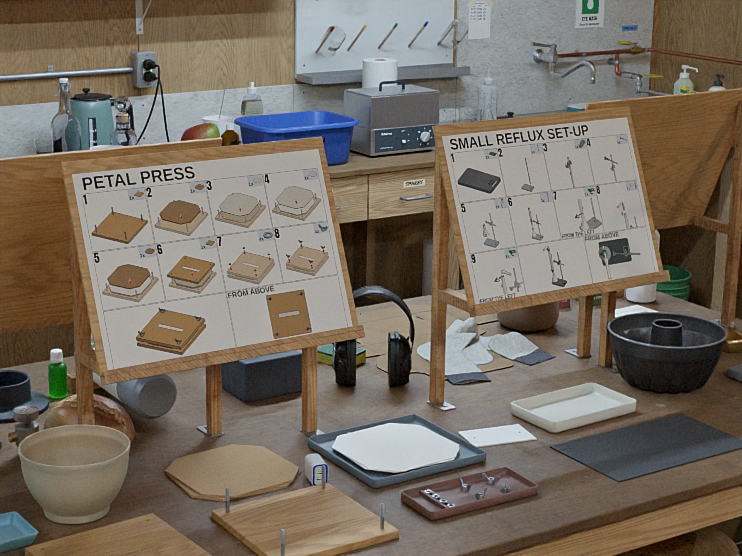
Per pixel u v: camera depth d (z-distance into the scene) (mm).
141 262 2193
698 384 2708
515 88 5668
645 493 2276
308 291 2330
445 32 5425
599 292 2614
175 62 4881
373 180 4659
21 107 4618
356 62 5246
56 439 2222
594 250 2640
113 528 2104
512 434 2499
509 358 2894
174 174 2242
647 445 2459
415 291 5646
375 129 4768
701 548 2681
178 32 4862
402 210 4747
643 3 5923
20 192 2226
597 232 2649
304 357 2469
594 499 2251
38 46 4615
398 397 2677
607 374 2814
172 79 4890
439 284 2578
